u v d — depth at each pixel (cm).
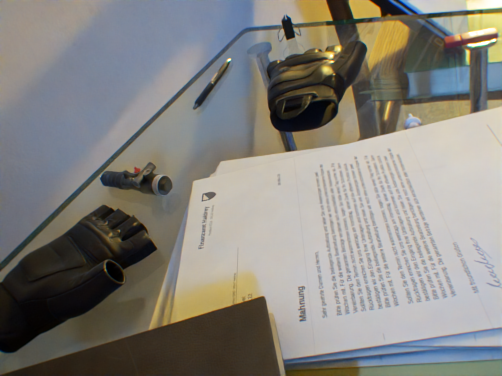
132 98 69.5
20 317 39.9
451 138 40.0
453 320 27.9
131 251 43.6
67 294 39.4
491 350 26.5
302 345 29.7
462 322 27.6
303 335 30.2
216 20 82.7
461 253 31.2
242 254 37.3
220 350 28.0
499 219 32.3
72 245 45.1
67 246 45.1
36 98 57.1
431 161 38.7
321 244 35.6
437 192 35.9
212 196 44.3
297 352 29.5
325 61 57.6
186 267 38.2
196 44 79.2
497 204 33.3
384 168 39.8
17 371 31.6
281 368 28.0
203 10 79.6
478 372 25.9
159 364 28.5
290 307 32.2
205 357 27.9
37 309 39.9
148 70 71.3
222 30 84.4
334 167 41.9
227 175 46.1
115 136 67.8
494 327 26.8
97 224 46.7
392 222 35.0
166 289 38.1
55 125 59.7
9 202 56.1
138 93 70.3
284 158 45.5
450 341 27.1
